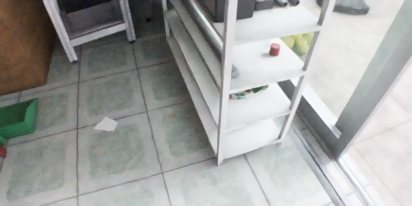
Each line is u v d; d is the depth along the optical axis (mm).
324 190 795
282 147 917
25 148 900
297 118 1014
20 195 769
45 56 1222
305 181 820
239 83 614
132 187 806
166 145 924
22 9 1044
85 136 946
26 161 860
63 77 1192
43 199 763
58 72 1220
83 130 966
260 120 740
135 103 1070
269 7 592
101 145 919
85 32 1212
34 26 1147
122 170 849
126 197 781
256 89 815
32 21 1134
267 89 830
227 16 449
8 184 795
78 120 1002
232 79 624
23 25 1024
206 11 584
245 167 861
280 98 801
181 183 819
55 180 812
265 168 858
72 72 1219
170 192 797
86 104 1065
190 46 1001
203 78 866
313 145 921
